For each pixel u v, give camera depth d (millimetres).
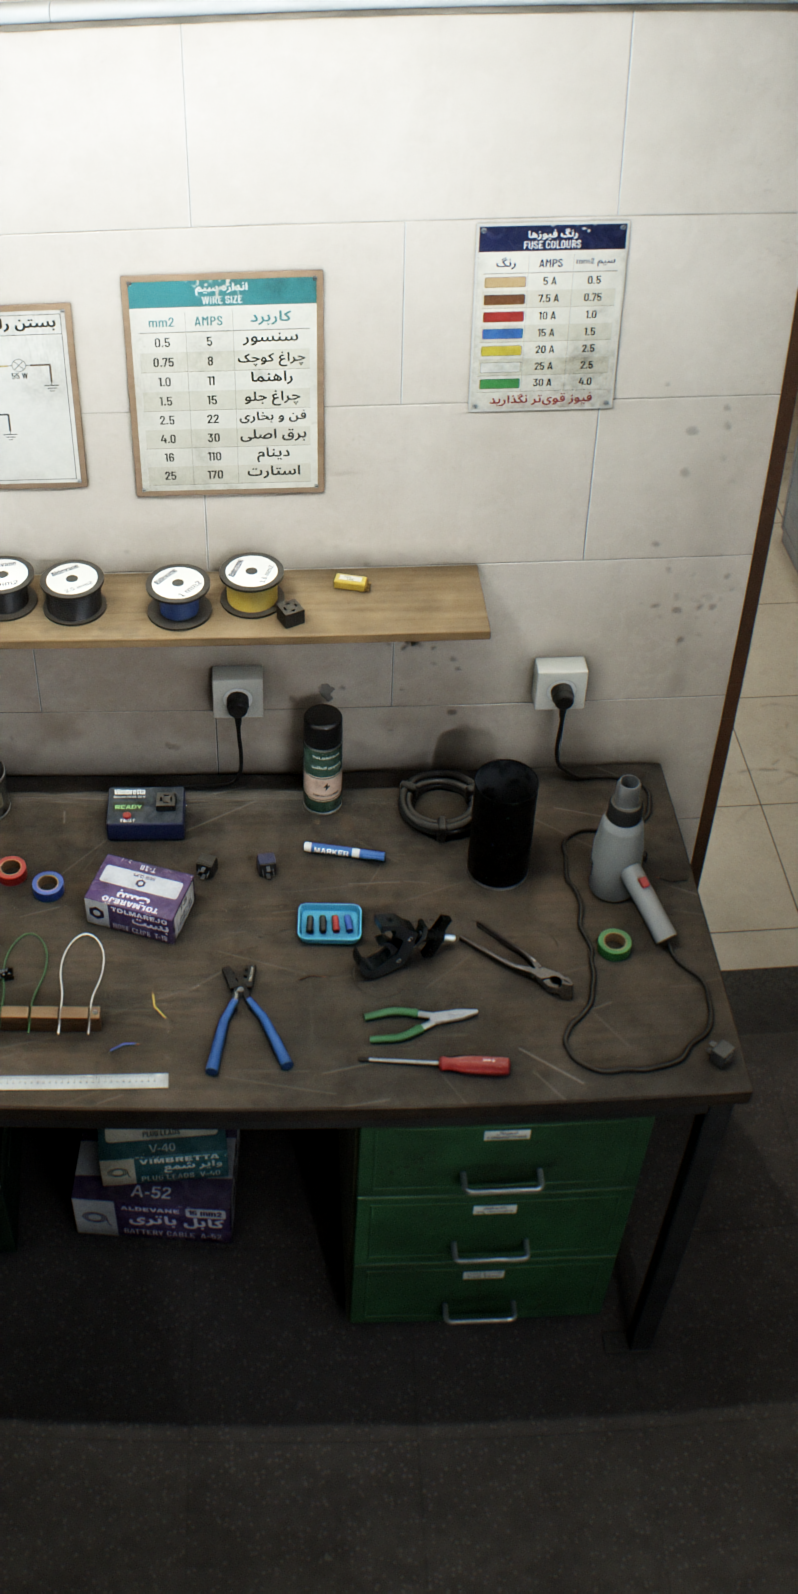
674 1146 2949
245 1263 2807
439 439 2386
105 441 2413
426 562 2509
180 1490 2423
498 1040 2233
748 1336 2578
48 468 2437
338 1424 2514
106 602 2472
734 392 2321
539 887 2482
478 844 2456
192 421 2381
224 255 2239
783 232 2179
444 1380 2571
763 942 3372
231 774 2772
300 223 2209
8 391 2367
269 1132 3059
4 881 2551
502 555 2496
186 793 2719
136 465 2428
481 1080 2175
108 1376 2619
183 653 2628
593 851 2426
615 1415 2478
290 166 2163
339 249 2227
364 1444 2477
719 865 3581
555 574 2512
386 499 2448
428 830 2580
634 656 2596
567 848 2549
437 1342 2638
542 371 2313
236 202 2195
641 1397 2502
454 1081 2177
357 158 2153
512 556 2496
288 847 2596
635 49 2051
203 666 2642
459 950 2384
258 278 2251
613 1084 2148
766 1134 2948
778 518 4747
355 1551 2308
